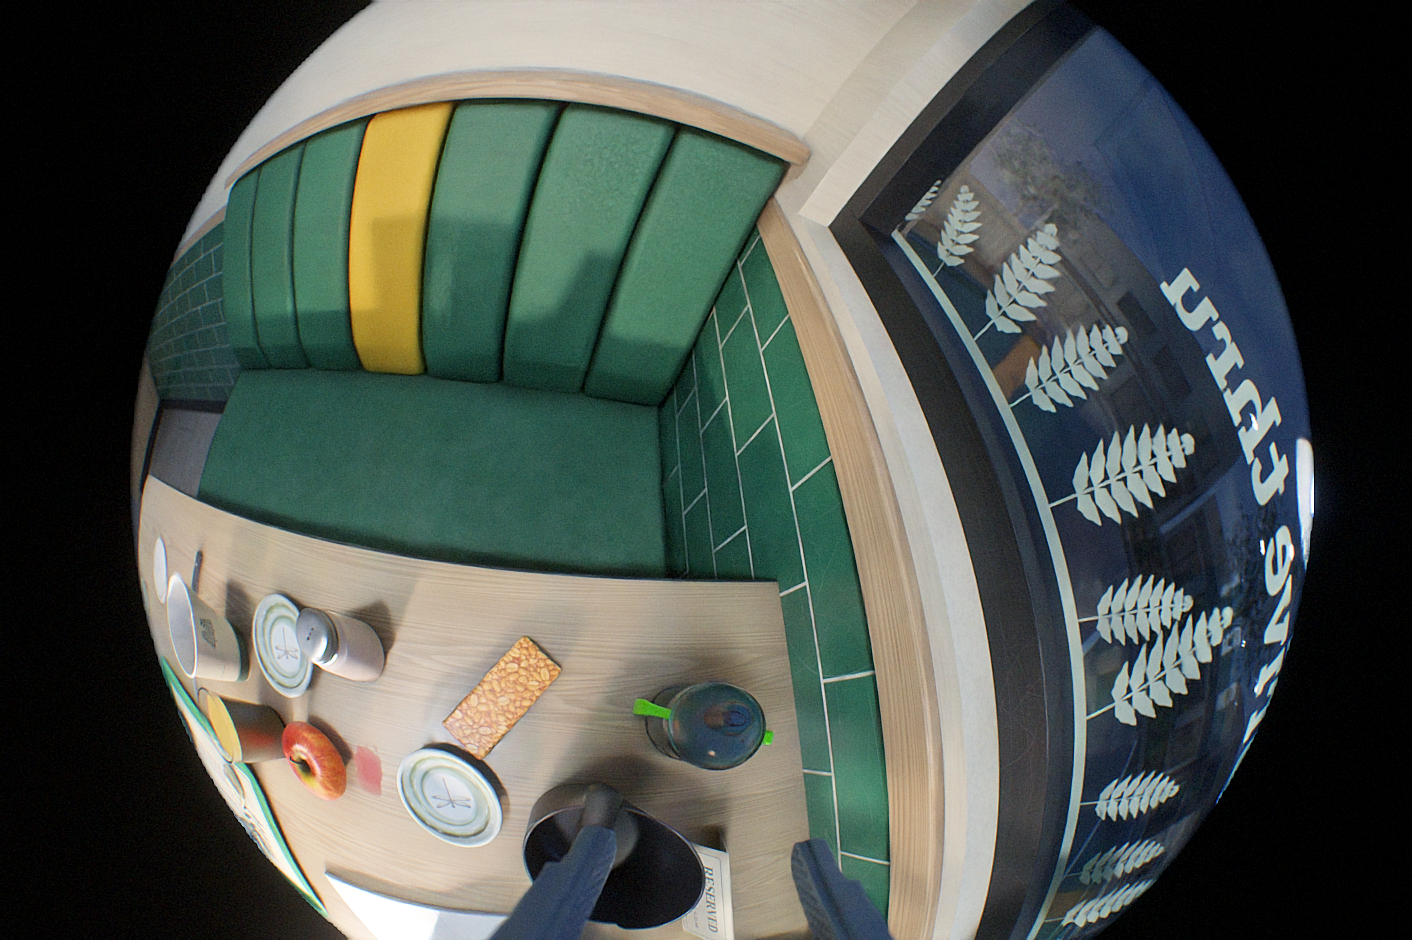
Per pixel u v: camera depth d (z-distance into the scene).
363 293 0.443
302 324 0.411
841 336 0.404
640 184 0.467
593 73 0.346
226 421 0.331
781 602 0.443
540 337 0.639
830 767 0.323
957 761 0.215
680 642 0.378
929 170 0.374
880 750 0.277
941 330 0.375
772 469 0.491
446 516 0.579
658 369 0.751
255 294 0.278
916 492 0.308
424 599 0.288
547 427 0.743
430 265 0.465
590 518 0.696
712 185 0.487
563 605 0.348
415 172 0.328
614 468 0.764
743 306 0.607
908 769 0.236
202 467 0.419
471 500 0.612
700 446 0.697
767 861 0.287
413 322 0.536
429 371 0.651
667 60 0.347
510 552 0.605
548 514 0.665
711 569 0.610
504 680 0.281
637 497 0.755
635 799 0.284
